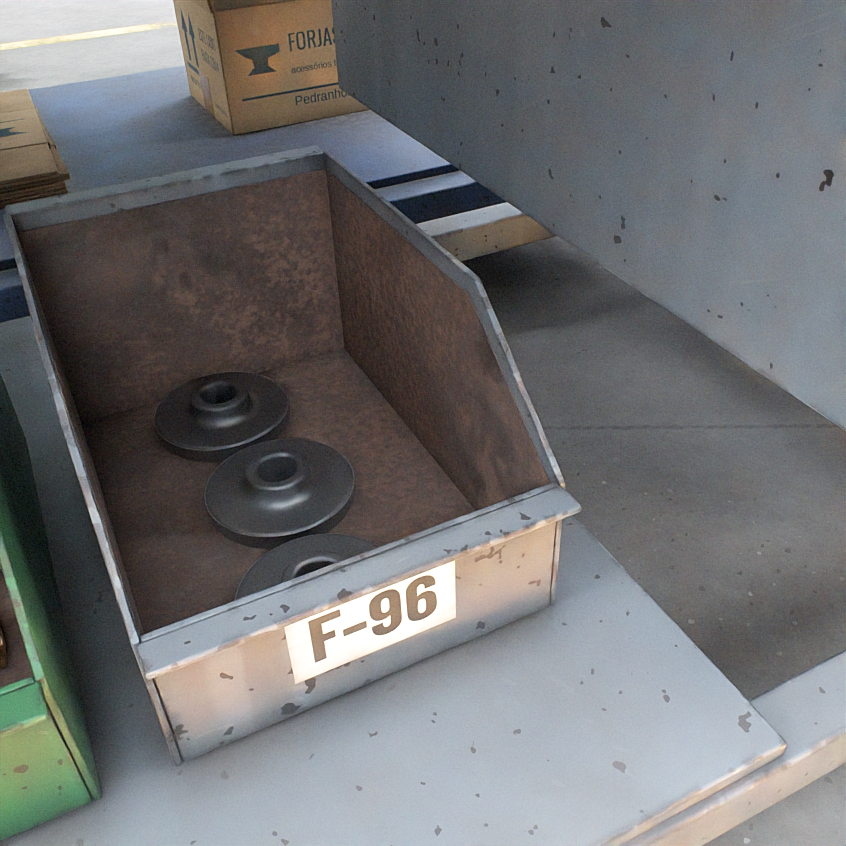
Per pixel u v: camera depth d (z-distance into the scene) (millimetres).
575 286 1222
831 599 759
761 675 699
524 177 548
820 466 900
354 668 448
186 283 627
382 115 721
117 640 504
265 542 532
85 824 417
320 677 440
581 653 487
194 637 374
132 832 413
